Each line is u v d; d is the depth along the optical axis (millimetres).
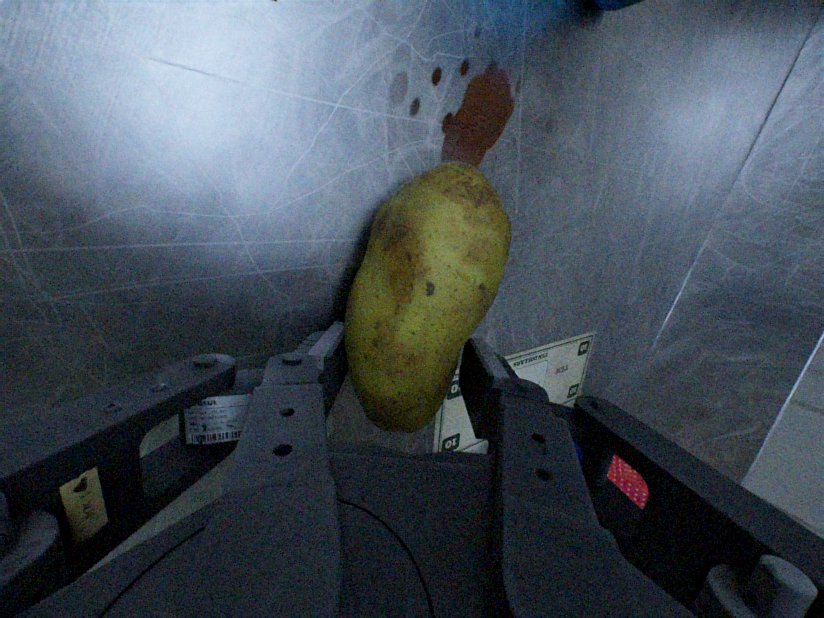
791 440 247
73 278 82
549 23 138
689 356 297
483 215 91
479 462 55
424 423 115
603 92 170
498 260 98
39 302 80
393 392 98
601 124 177
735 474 254
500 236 95
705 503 51
